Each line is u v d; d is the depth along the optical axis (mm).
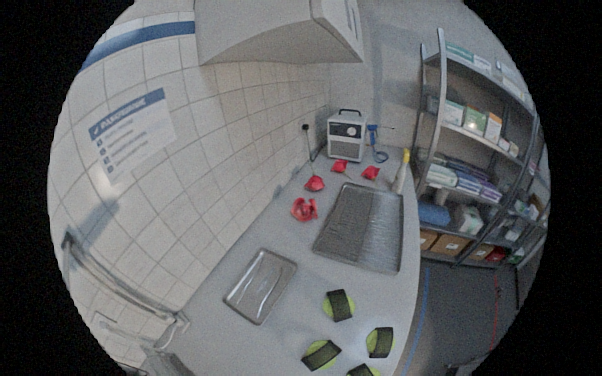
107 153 129
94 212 109
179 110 266
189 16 133
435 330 562
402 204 601
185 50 197
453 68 370
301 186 805
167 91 216
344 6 178
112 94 94
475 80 318
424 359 384
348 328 296
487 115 313
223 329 300
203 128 347
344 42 251
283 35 198
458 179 635
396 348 206
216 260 481
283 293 404
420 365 353
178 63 203
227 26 166
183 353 193
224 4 122
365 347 238
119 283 145
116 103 113
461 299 648
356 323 303
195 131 328
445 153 877
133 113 161
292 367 216
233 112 420
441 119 503
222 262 494
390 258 442
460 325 445
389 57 692
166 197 293
